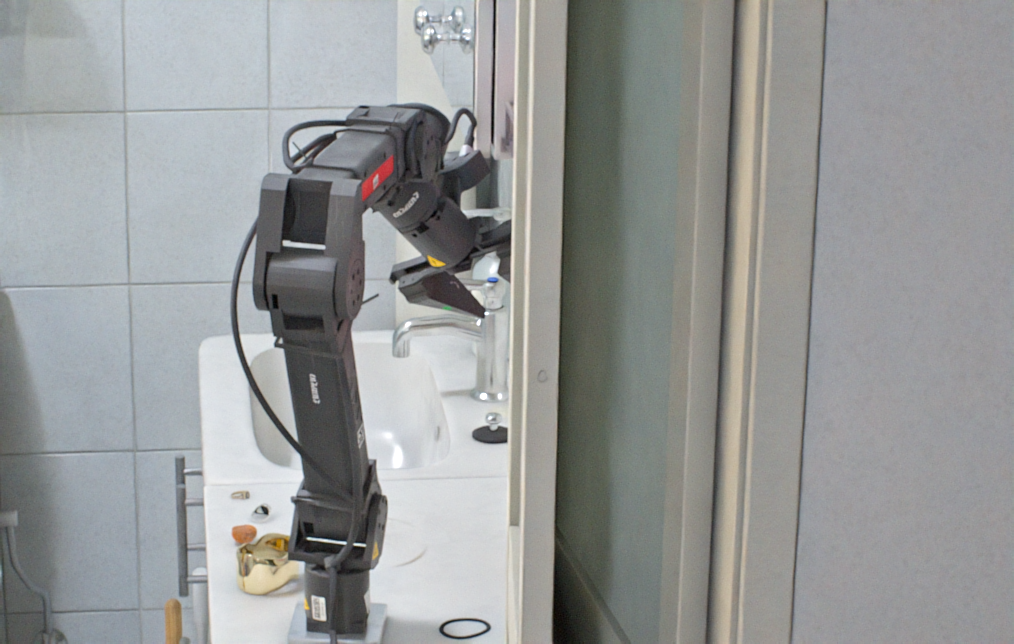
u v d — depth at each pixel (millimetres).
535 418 1802
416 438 3246
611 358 2022
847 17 1673
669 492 1855
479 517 2751
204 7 3637
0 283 3673
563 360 2169
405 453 3252
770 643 1795
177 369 3798
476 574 2615
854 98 1691
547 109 1734
